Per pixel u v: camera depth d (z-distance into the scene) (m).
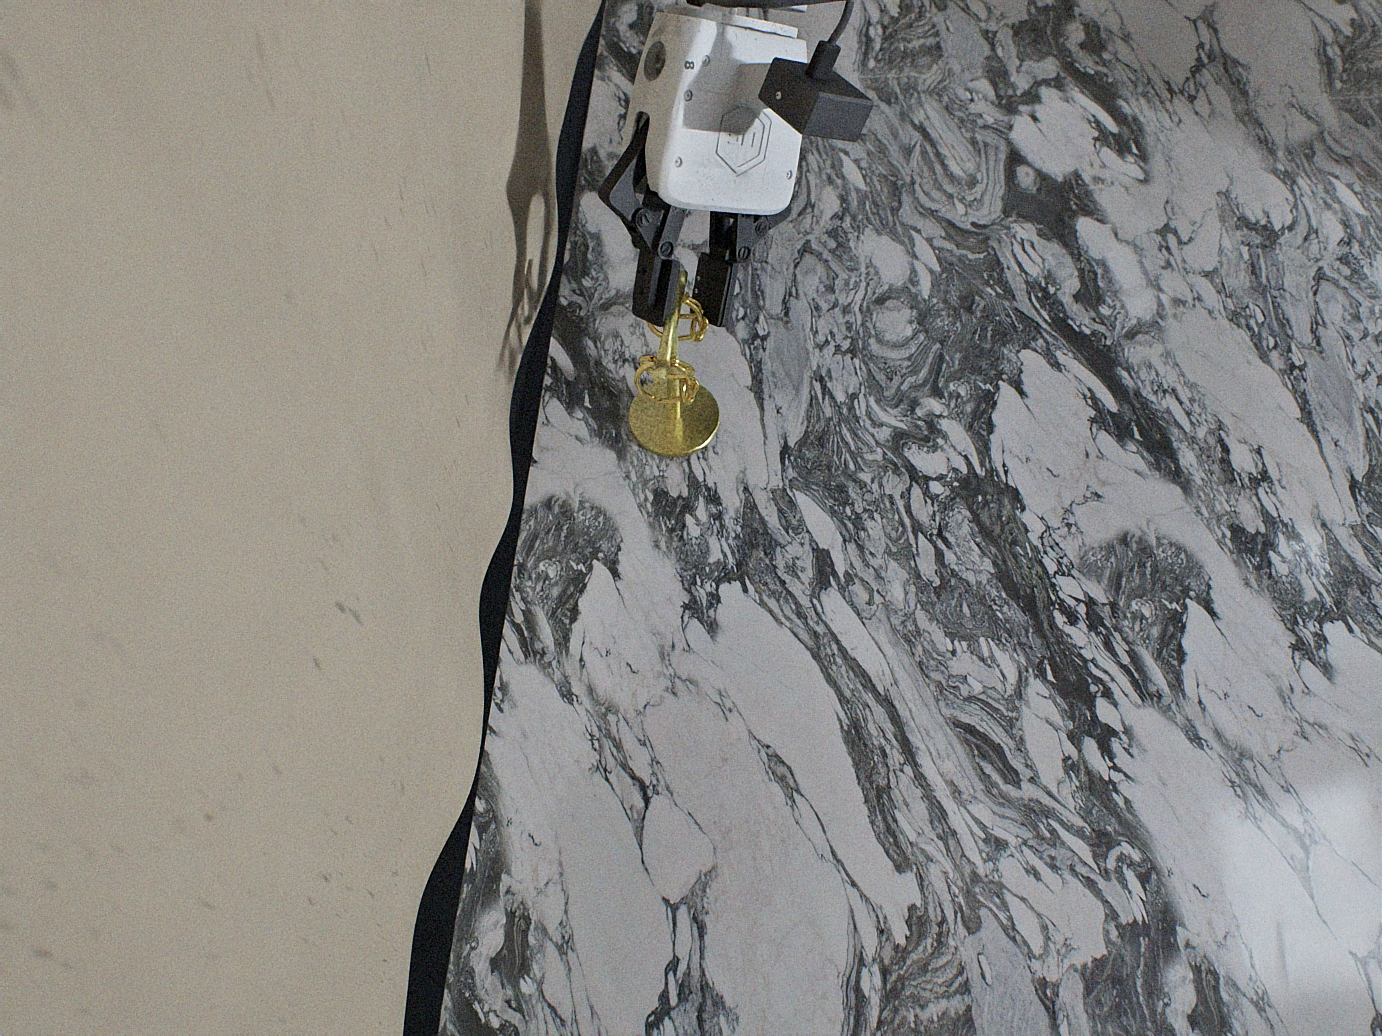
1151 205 0.880
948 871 0.654
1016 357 0.816
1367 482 0.767
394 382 0.534
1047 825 0.665
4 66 0.226
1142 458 0.777
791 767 0.682
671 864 0.657
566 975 0.630
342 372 0.450
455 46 0.584
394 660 0.505
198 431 0.316
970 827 0.665
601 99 0.939
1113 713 0.695
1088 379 0.807
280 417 0.368
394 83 0.475
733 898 0.648
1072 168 0.898
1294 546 0.745
